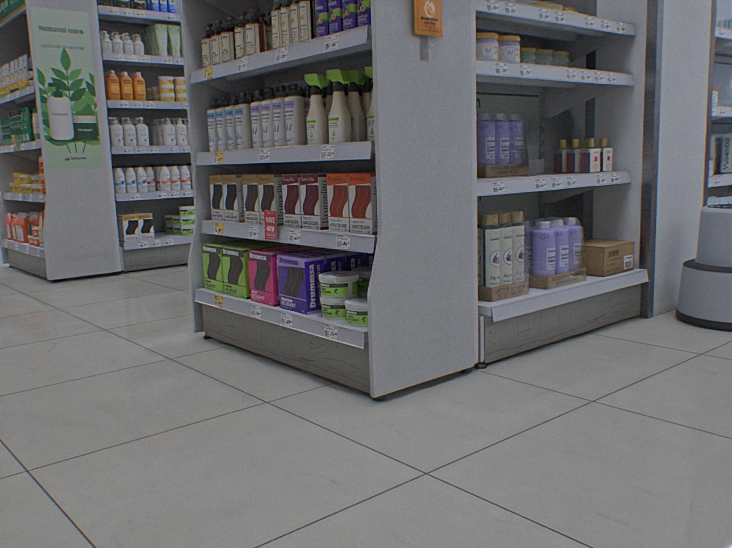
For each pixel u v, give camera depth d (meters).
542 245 2.291
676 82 2.602
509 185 2.172
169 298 3.402
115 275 4.197
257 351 2.303
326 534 1.200
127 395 1.971
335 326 1.908
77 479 1.447
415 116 1.800
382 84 1.718
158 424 1.740
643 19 2.507
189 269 2.545
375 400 1.852
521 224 2.186
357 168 2.280
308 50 1.906
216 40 2.334
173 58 4.349
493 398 1.842
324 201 2.018
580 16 2.319
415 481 1.385
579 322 2.408
